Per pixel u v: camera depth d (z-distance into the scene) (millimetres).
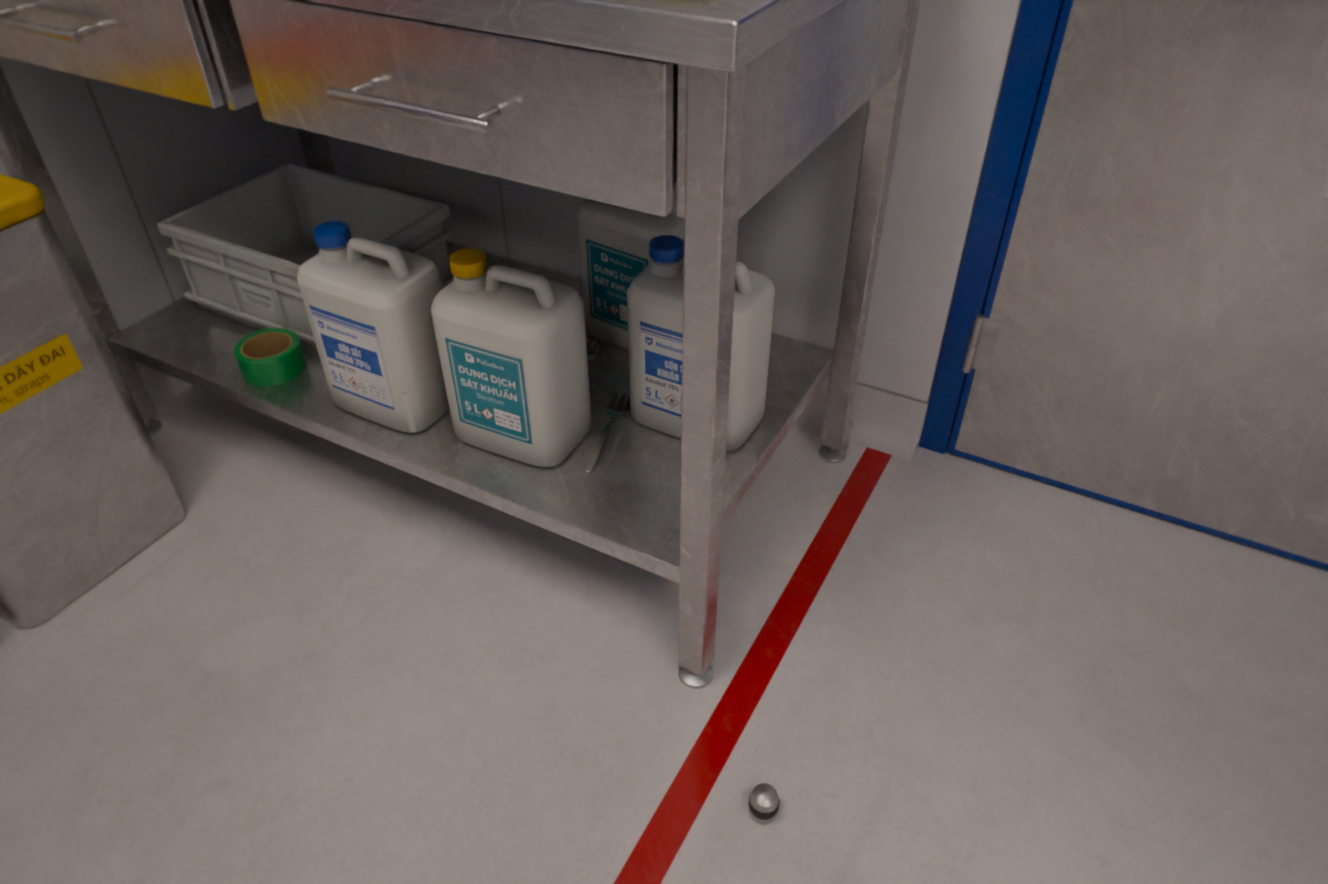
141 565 1476
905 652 1341
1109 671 1314
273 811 1150
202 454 1692
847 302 1467
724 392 984
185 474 1649
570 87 820
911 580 1450
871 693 1286
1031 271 1413
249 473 1651
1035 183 1336
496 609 1405
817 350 1565
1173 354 1380
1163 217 1278
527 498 1277
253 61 998
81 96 1548
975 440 1638
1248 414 1376
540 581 1449
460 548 1505
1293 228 1209
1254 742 1225
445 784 1179
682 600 1192
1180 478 1489
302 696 1283
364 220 1739
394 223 1702
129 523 1460
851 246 1407
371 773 1191
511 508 1282
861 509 1576
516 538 1523
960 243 1445
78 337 1292
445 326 1235
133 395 1679
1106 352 1429
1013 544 1511
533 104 850
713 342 918
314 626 1379
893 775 1188
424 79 896
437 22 836
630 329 1310
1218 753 1213
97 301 1564
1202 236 1268
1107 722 1249
